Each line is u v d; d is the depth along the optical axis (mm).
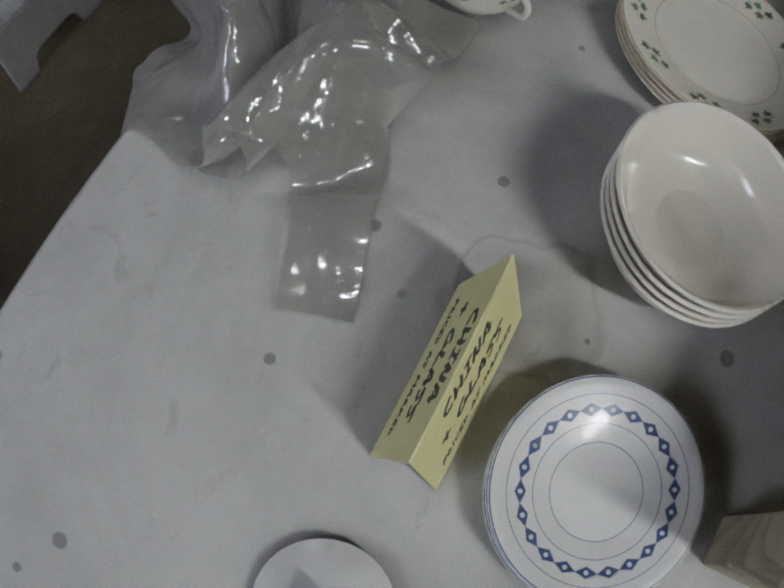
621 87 516
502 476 389
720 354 445
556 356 443
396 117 500
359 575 382
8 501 403
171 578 393
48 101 1377
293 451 422
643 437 403
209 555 399
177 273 458
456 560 401
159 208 474
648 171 432
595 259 466
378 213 474
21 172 1317
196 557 398
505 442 394
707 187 438
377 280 458
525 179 485
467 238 469
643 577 368
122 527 402
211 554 399
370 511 410
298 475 417
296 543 394
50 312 448
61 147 1336
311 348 443
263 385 435
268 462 419
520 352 444
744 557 345
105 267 459
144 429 423
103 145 1336
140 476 413
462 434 420
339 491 414
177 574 394
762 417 430
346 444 424
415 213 474
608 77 519
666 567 369
